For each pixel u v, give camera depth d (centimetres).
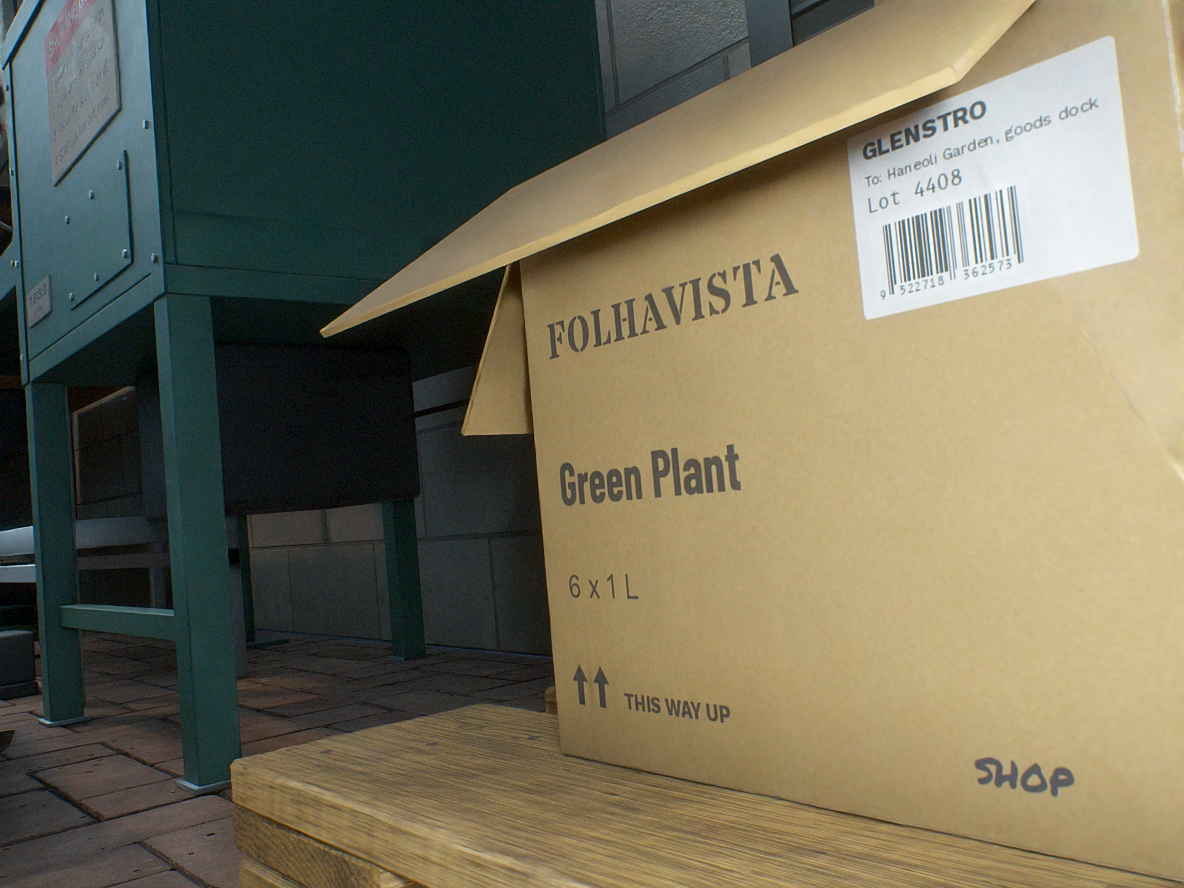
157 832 90.4
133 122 111.7
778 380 34.6
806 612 34.0
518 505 179.8
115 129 116.7
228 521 184.2
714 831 32.7
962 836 30.0
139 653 239.5
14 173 154.7
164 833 90.2
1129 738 26.3
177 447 104.5
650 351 39.3
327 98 119.0
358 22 122.6
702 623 37.7
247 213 111.6
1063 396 27.3
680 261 37.9
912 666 31.0
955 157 29.4
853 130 32.0
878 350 31.6
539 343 44.6
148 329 122.4
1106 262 26.3
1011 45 28.1
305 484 138.1
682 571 38.4
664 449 38.9
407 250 123.9
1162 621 25.6
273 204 113.6
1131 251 25.9
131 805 100.2
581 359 42.5
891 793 31.7
